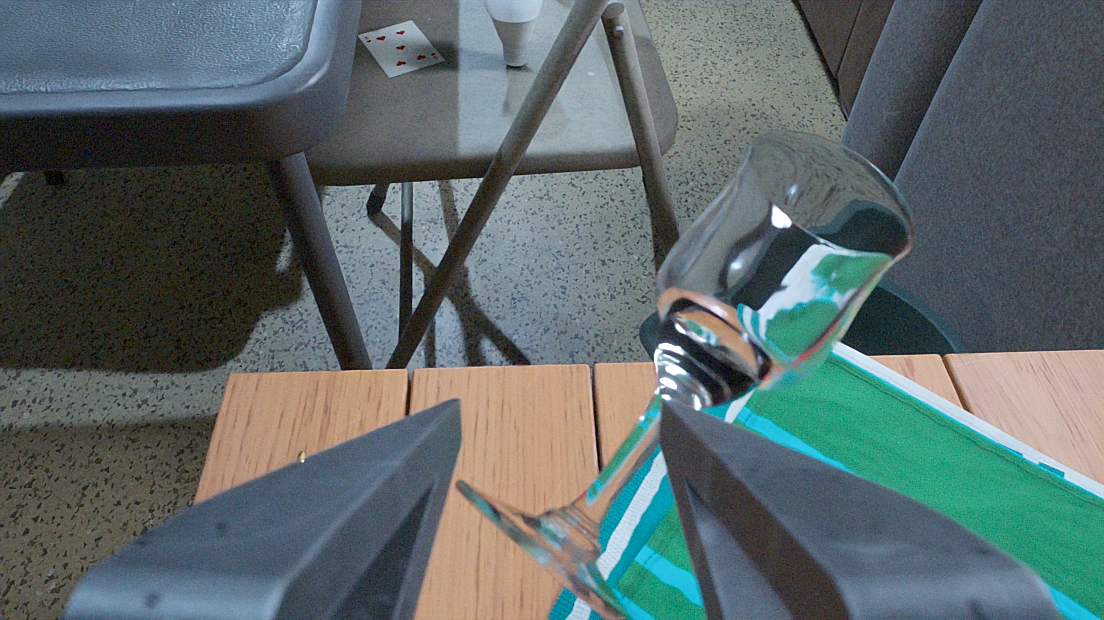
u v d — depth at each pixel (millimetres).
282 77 336
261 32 352
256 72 333
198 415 1028
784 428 342
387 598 110
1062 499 321
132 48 342
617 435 343
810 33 1646
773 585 87
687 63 1567
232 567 73
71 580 887
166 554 75
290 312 1141
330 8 373
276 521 84
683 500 129
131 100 324
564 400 354
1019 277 661
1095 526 313
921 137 821
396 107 734
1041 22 627
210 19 358
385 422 345
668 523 313
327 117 356
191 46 344
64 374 1064
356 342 521
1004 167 678
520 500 323
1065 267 604
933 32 826
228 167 1340
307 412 347
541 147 696
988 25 697
